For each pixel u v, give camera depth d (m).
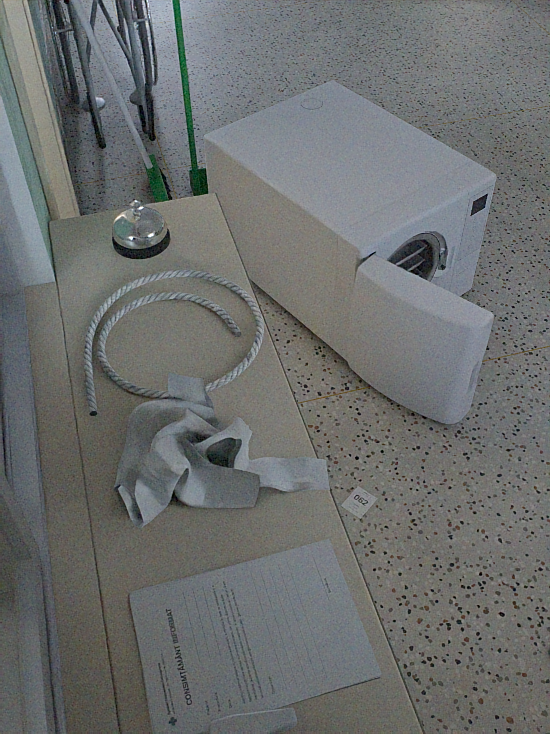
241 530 0.837
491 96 3.302
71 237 1.170
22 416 0.933
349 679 0.728
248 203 2.297
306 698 0.717
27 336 1.023
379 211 2.064
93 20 2.923
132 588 0.794
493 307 2.450
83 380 0.981
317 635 0.757
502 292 2.496
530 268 2.571
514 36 3.663
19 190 0.993
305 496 0.865
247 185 2.251
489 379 2.252
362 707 0.715
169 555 0.818
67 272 1.118
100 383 0.978
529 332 2.376
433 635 1.750
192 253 1.143
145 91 2.830
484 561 1.870
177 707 0.713
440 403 2.020
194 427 0.856
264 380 0.979
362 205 2.082
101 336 1.018
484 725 1.621
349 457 2.074
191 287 1.094
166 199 2.659
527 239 2.671
